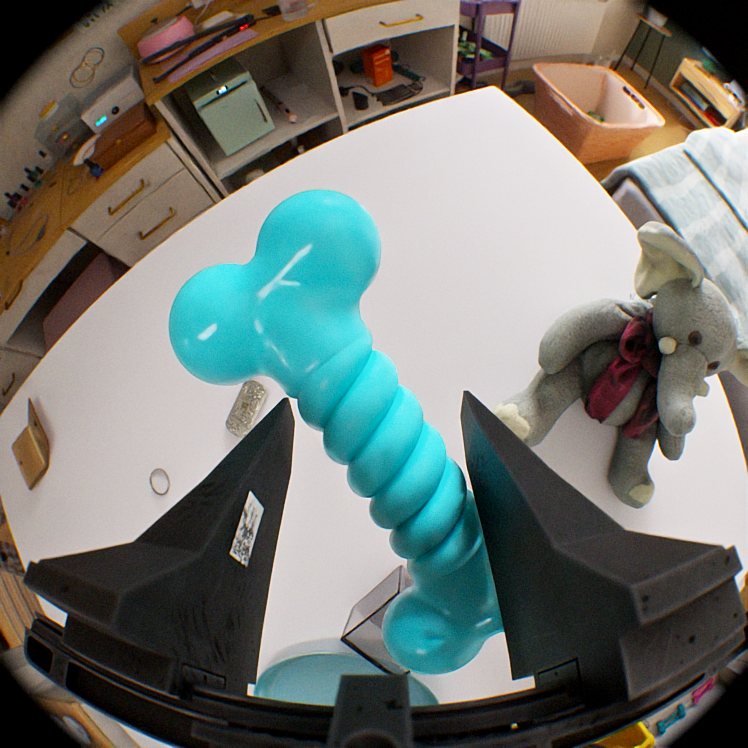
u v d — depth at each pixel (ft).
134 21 1.470
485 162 1.391
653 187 2.291
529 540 0.207
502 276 1.305
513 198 1.352
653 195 2.286
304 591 1.198
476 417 0.298
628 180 2.472
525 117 1.422
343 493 1.243
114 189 2.205
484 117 1.438
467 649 0.285
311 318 0.286
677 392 0.660
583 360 1.081
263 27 1.777
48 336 2.981
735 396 2.252
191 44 1.878
